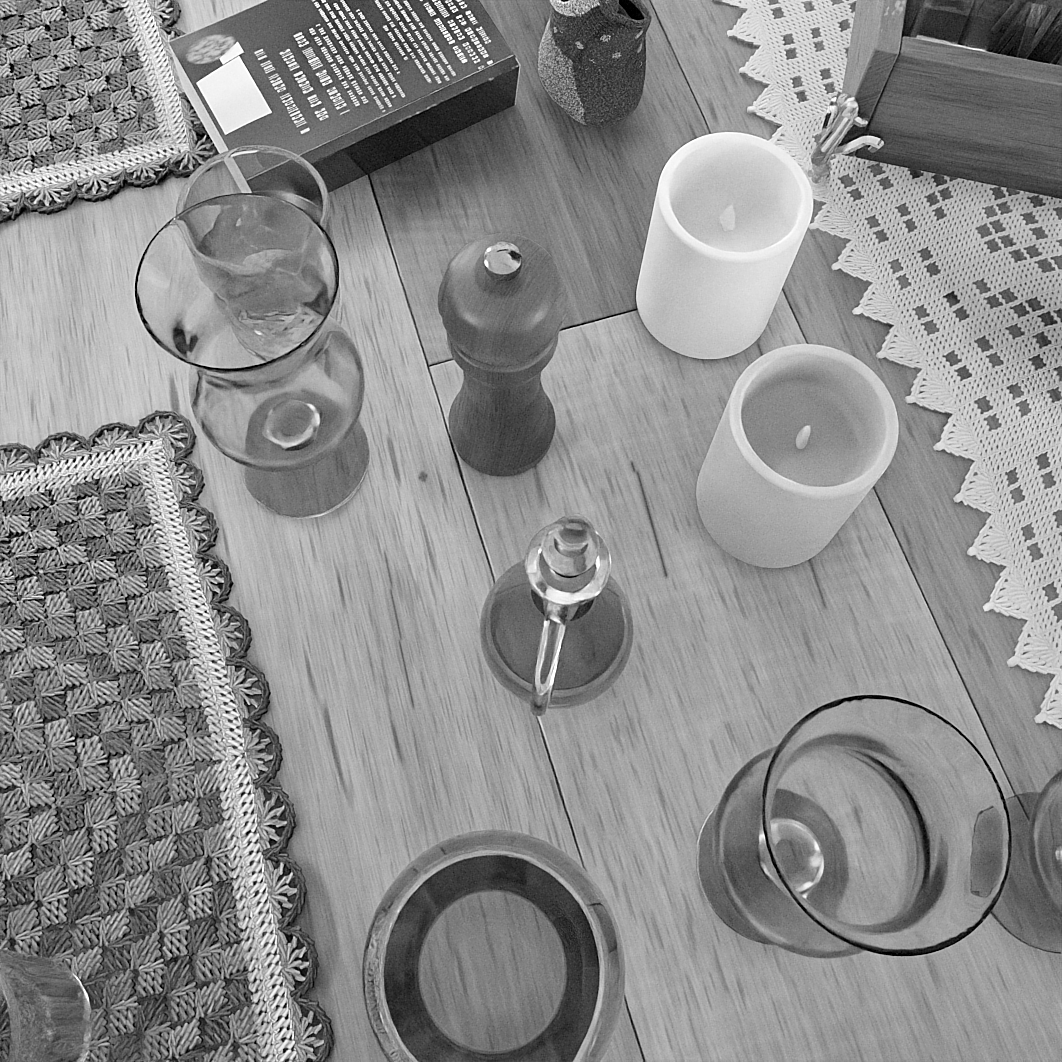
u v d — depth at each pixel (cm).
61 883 57.6
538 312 52.0
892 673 61.9
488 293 51.8
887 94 66.6
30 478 65.9
